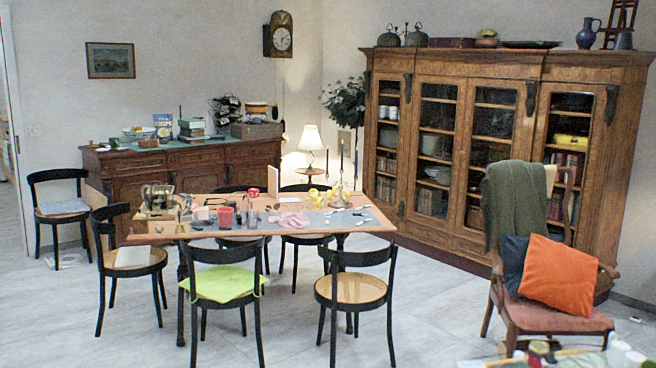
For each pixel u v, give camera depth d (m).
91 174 4.547
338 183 6.383
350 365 3.124
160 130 4.996
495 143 4.634
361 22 5.717
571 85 3.642
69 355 3.149
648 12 3.624
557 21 4.106
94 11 4.563
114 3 4.655
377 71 5.018
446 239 4.650
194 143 4.880
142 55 4.904
